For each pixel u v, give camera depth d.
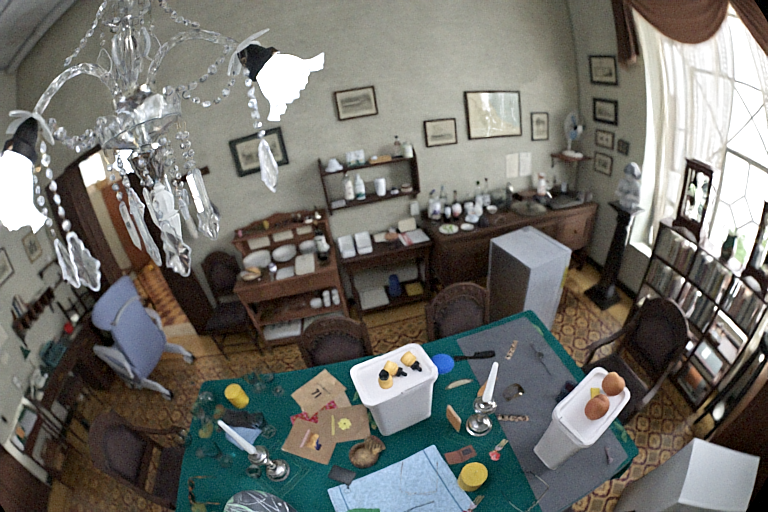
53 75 1.085
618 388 0.603
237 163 2.143
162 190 0.401
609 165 2.198
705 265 0.979
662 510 0.303
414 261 2.918
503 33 1.935
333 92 2.041
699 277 1.043
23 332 1.136
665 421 1.010
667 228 1.396
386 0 1.709
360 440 1.037
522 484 0.715
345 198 2.485
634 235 2.097
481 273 2.478
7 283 1.049
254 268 2.229
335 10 1.701
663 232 1.373
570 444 0.607
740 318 0.608
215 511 0.699
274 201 2.380
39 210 1.683
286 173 2.287
